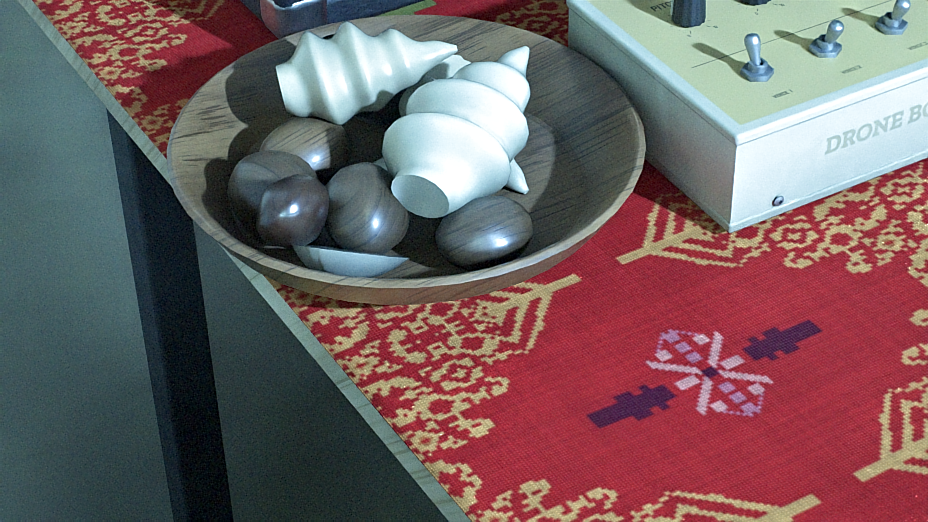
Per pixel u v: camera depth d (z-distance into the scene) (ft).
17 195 3.534
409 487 4.578
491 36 2.497
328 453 4.362
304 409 4.243
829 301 2.198
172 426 3.605
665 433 2.030
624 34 2.375
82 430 3.929
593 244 2.291
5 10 3.315
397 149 2.204
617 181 2.245
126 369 3.904
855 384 2.085
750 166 2.239
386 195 2.196
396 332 2.167
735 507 1.940
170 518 4.203
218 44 2.665
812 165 2.296
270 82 2.455
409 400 2.076
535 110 2.459
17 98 3.423
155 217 3.310
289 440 4.271
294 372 4.165
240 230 2.275
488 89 2.200
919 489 1.948
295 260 2.231
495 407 2.065
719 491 1.959
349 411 4.324
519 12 2.719
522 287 2.229
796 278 2.232
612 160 2.308
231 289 3.939
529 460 2.000
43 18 2.811
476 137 2.160
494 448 2.015
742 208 2.274
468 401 2.073
